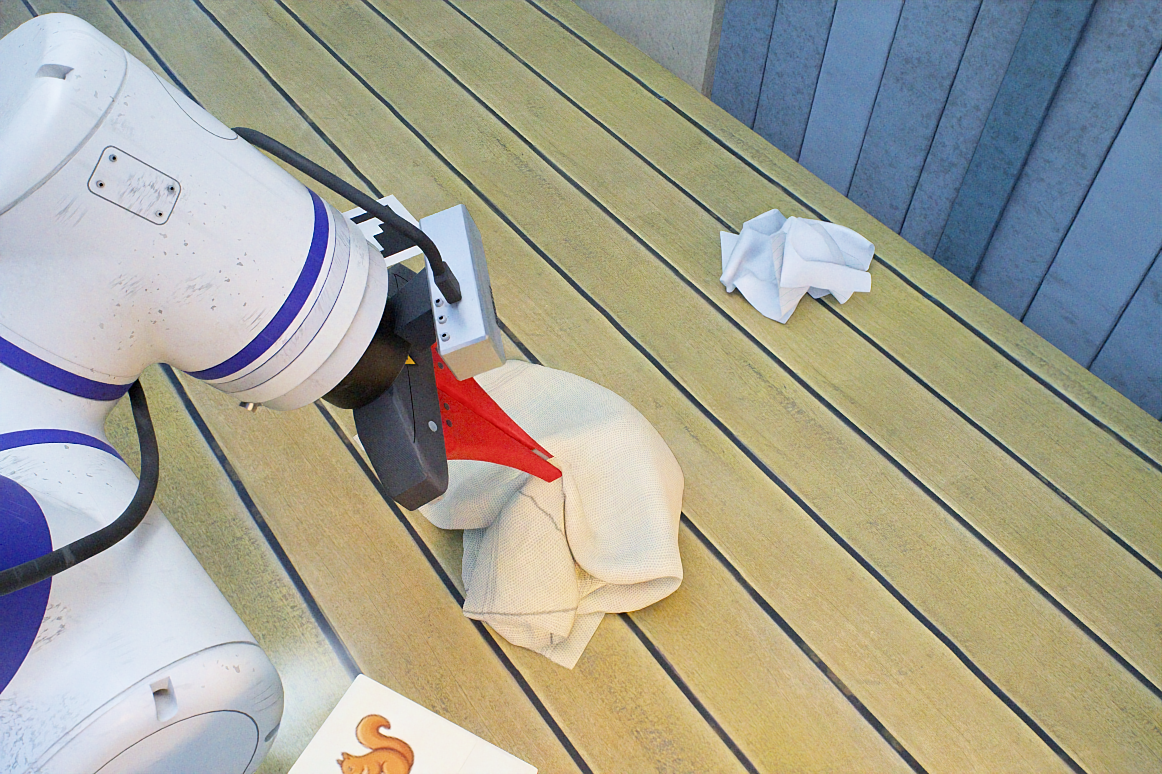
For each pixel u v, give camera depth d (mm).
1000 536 723
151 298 392
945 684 645
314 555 690
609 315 857
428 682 632
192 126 392
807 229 849
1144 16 847
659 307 866
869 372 825
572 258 904
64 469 354
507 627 642
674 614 671
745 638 661
